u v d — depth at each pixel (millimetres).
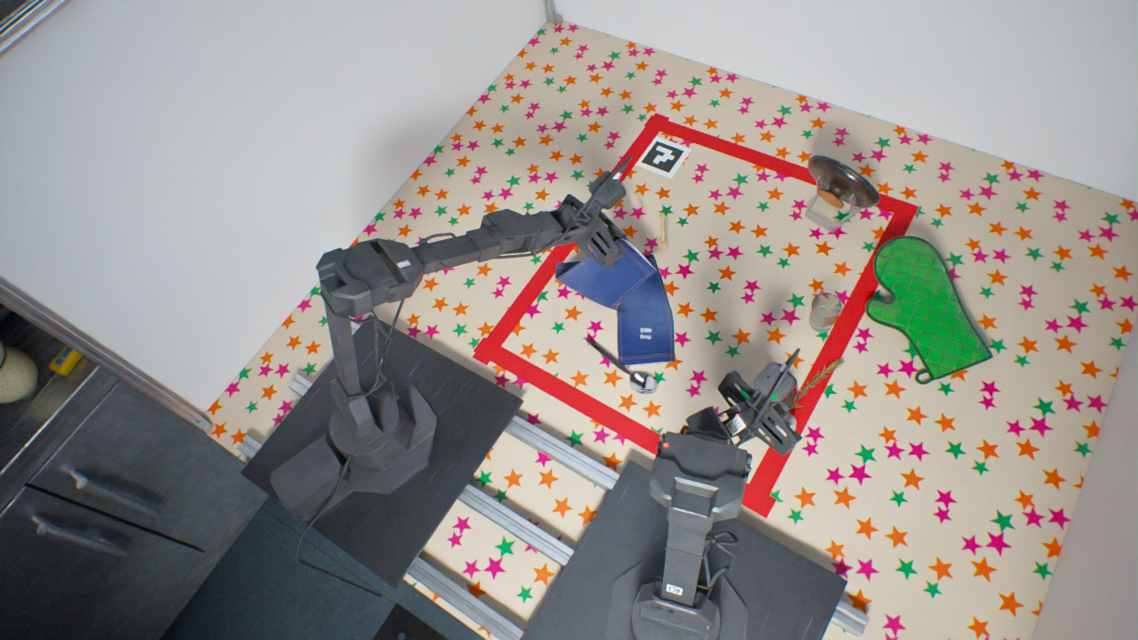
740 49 1595
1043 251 1326
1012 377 1217
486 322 1421
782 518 1157
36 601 1360
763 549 1104
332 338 1041
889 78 1441
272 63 1204
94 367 1245
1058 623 962
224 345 1378
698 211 1482
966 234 1367
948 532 1111
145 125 1061
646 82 1687
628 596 1089
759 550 1104
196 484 1611
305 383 1375
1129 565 851
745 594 1075
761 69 1607
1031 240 1341
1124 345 1216
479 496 1216
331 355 1434
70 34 922
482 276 1477
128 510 1469
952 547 1099
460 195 1594
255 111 1215
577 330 1383
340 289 927
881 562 1103
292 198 1369
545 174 1590
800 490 1175
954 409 1204
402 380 1341
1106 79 1202
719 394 1278
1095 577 922
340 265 954
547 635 1086
